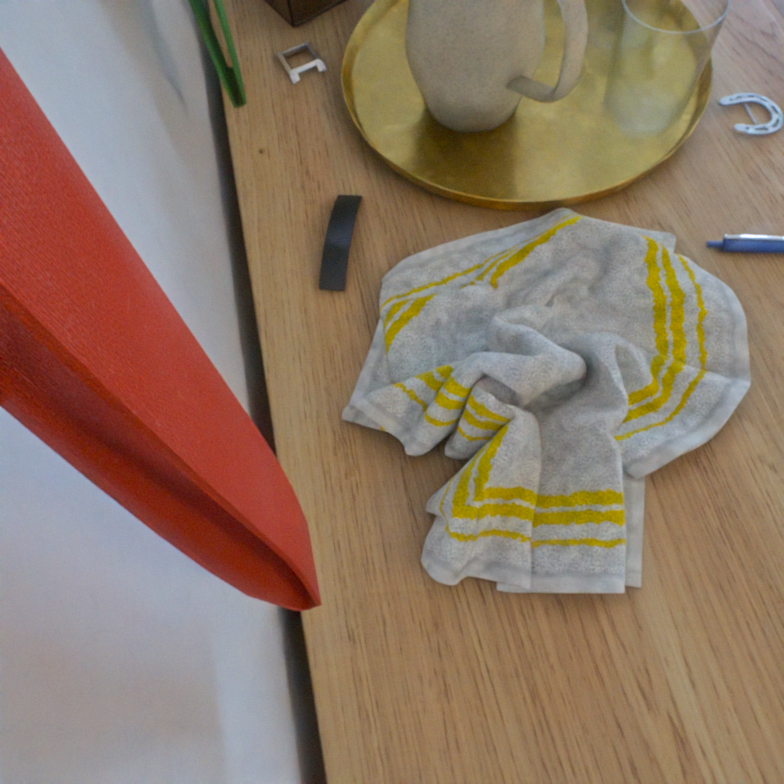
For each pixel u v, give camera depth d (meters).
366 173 0.617
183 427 0.144
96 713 0.196
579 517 0.451
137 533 0.257
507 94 0.572
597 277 0.535
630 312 0.527
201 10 0.458
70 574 0.199
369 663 0.442
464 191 0.594
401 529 0.478
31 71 0.255
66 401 0.137
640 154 0.597
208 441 0.162
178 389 0.147
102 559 0.222
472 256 0.565
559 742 0.415
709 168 0.591
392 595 0.459
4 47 0.236
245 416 0.216
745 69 0.637
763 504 0.467
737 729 0.412
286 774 0.398
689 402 0.489
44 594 0.183
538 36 0.551
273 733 0.389
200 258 0.484
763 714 0.414
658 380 0.497
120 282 0.125
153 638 0.249
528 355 0.449
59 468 0.207
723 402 0.477
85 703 0.191
